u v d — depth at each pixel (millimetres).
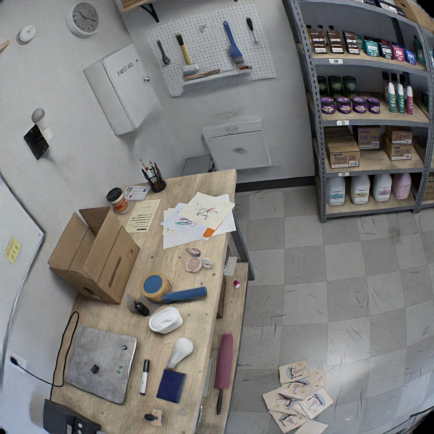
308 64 1147
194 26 1424
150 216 1244
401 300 1332
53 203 980
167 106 1977
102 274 885
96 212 1002
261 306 1719
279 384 1302
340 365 1240
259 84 1724
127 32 1481
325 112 1412
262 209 2301
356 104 1311
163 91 1878
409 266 1459
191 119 2041
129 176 1554
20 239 780
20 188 802
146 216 1253
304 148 2056
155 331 840
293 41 1409
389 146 1498
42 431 492
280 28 1354
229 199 1164
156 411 610
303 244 1940
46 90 892
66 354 834
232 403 1295
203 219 1125
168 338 810
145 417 555
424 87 1236
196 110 1973
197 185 1294
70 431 469
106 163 1349
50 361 789
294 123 1907
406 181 1604
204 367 716
